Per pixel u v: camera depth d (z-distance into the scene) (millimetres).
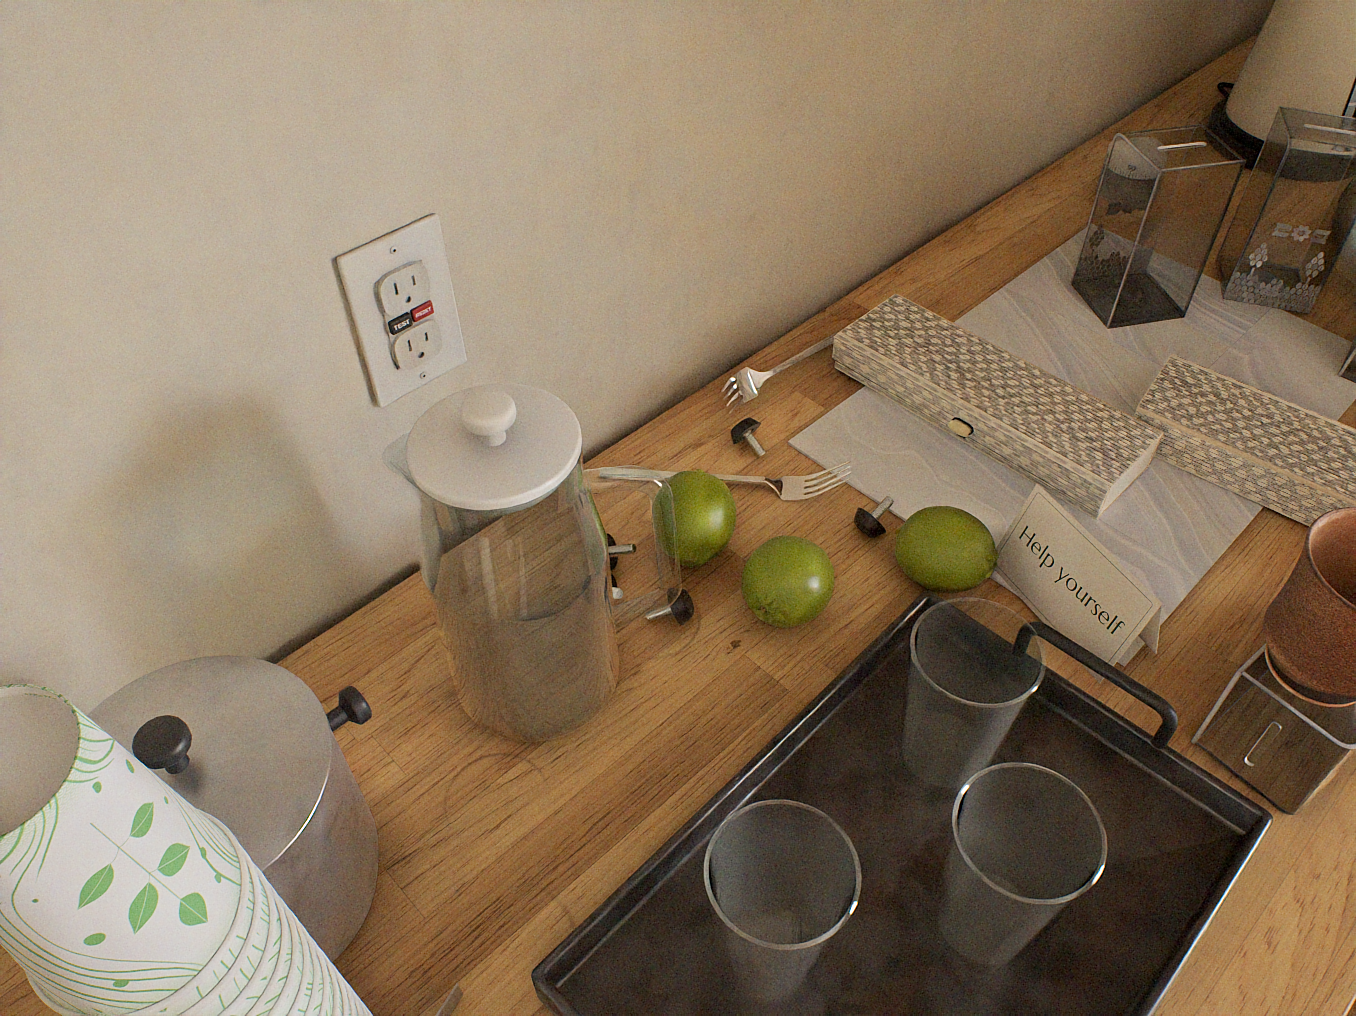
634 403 886
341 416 669
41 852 287
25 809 287
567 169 693
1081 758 659
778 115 818
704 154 781
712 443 866
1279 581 761
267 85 521
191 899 344
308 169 561
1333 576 606
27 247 480
